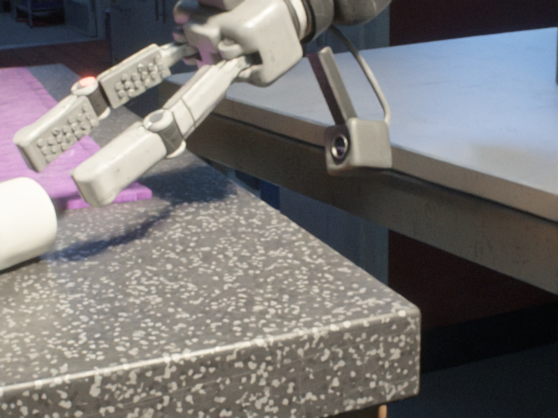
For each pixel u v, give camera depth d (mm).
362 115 677
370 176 628
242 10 435
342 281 391
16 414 315
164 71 459
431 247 2287
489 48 947
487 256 554
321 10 455
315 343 351
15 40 8127
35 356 333
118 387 326
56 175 531
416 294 2305
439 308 2340
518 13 2217
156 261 417
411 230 605
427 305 2325
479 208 553
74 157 567
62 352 335
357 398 364
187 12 452
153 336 346
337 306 368
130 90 455
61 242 442
